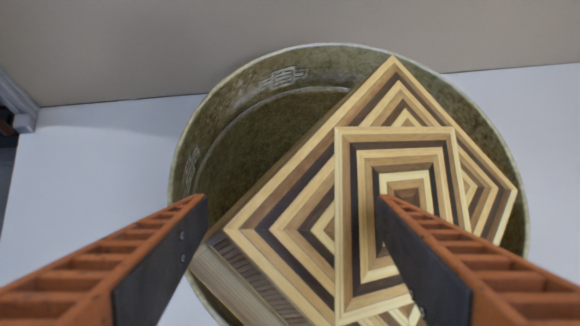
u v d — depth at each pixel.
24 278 0.084
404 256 0.128
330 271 0.155
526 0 0.464
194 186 0.323
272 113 0.393
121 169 0.473
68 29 0.400
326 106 0.406
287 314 0.155
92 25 0.400
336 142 0.183
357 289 0.157
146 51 0.444
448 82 0.316
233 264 0.157
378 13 0.446
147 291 0.100
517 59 0.573
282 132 0.424
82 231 0.436
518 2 0.465
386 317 0.159
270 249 0.147
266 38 0.455
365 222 0.172
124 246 0.106
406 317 0.163
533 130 0.541
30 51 0.418
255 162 0.429
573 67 0.600
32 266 0.416
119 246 0.106
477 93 0.564
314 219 0.161
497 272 0.088
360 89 0.206
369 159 0.189
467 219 0.204
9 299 0.076
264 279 0.147
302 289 0.146
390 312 0.160
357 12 0.440
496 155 0.301
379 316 0.157
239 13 0.415
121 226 0.442
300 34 0.457
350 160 0.183
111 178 0.467
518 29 0.511
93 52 0.433
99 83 0.481
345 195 0.173
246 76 0.319
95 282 0.086
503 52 0.552
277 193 0.158
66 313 0.070
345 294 0.154
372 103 0.206
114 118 0.505
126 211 0.450
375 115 0.203
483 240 0.110
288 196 0.159
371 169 0.187
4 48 0.409
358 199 0.176
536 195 0.496
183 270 0.133
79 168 0.470
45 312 0.076
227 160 0.389
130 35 0.419
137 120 0.506
